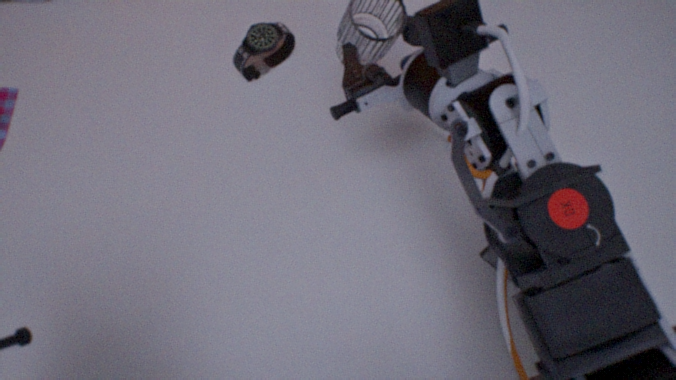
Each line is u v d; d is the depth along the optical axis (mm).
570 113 719
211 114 711
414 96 459
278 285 635
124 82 725
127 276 636
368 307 628
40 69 730
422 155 695
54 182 675
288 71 735
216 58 740
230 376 600
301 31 757
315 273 641
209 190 674
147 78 728
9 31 750
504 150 393
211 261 644
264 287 634
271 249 650
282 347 611
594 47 755
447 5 386
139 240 651
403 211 669
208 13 765
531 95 382
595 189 361
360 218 665
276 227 659
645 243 659
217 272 639
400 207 670
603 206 359
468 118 396
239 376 600
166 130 702
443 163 691
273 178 681
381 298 632
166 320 620
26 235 651
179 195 672
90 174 679
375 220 664
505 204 370
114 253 645
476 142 393
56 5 766
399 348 613
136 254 645
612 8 778
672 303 635
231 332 616
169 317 621
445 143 701
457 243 656
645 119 717
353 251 650
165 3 770
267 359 607
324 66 738
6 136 696
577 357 368
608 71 742
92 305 624
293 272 641
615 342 352
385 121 711
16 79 724
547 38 759
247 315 623
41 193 670
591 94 729
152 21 759
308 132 704
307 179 681
